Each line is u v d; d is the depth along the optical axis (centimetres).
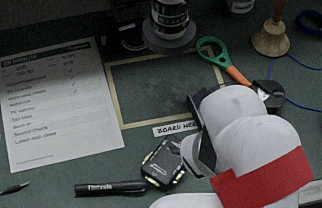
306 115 105.7
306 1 117.6
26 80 112.1
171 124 106.3
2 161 105.1
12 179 103.5
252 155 57.2
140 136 105.6
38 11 120.0
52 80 111.7
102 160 104.0
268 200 56.7
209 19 116.3
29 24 118.3
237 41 113.6
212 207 58.3
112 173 102.9
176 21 88.3
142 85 110.2
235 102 68.5
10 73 113.1
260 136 57.0
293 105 106.8
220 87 109.1
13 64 114.0
